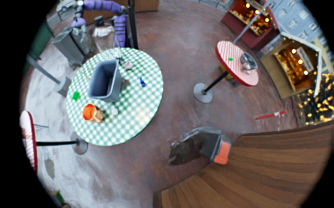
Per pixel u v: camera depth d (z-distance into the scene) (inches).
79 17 6.82
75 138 35.91
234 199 19.48
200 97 69.45
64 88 35.26
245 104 83.41
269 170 21.60
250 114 81.38
